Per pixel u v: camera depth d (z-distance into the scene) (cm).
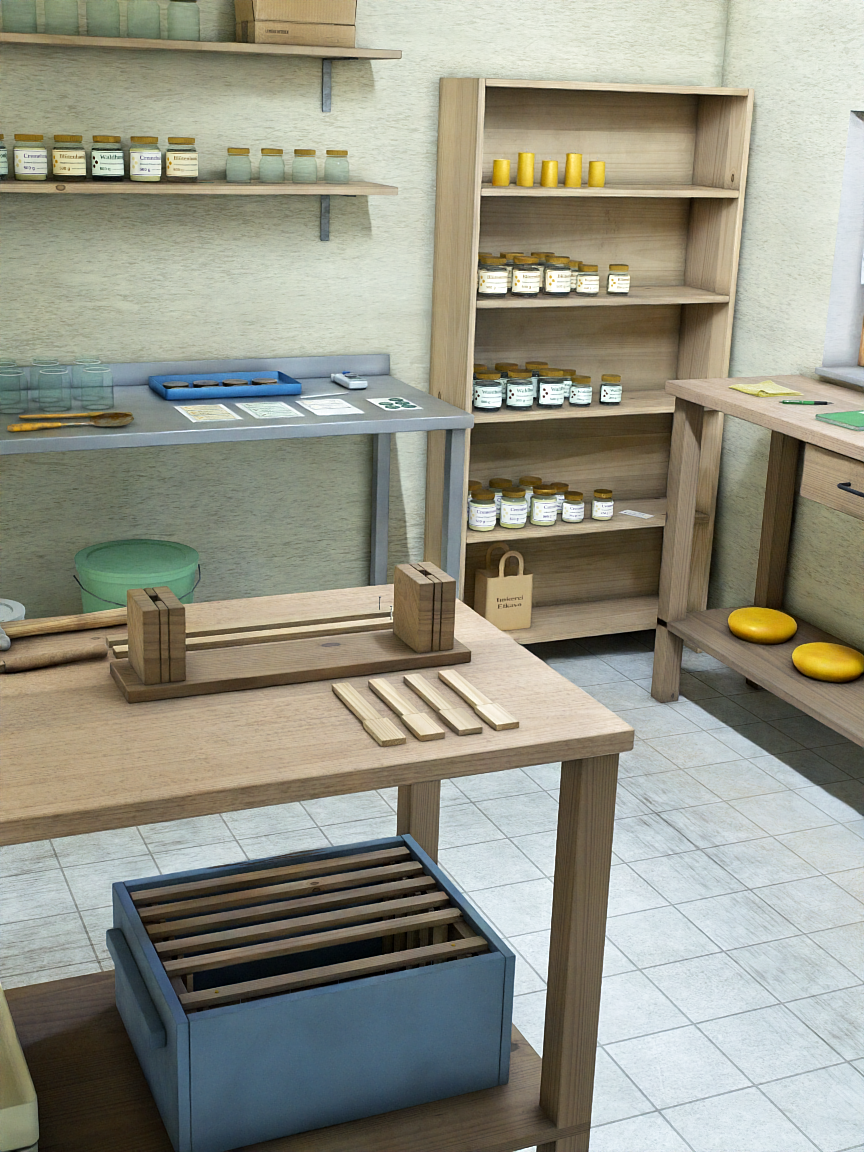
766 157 439.8
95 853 344.5
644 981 301.6
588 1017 222.7
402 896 255.2
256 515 439.0
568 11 431.4
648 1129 258.2
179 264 409.3
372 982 221.1
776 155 435.4
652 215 459.6
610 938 316.7
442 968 225.2
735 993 298.6
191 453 426.0
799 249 429.6
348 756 196.2
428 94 422.5
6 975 296.3
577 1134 228.6
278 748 197.9
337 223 423.1
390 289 434.9
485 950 233.5
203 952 254.6
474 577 472.1
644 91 419.1
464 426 389.3
